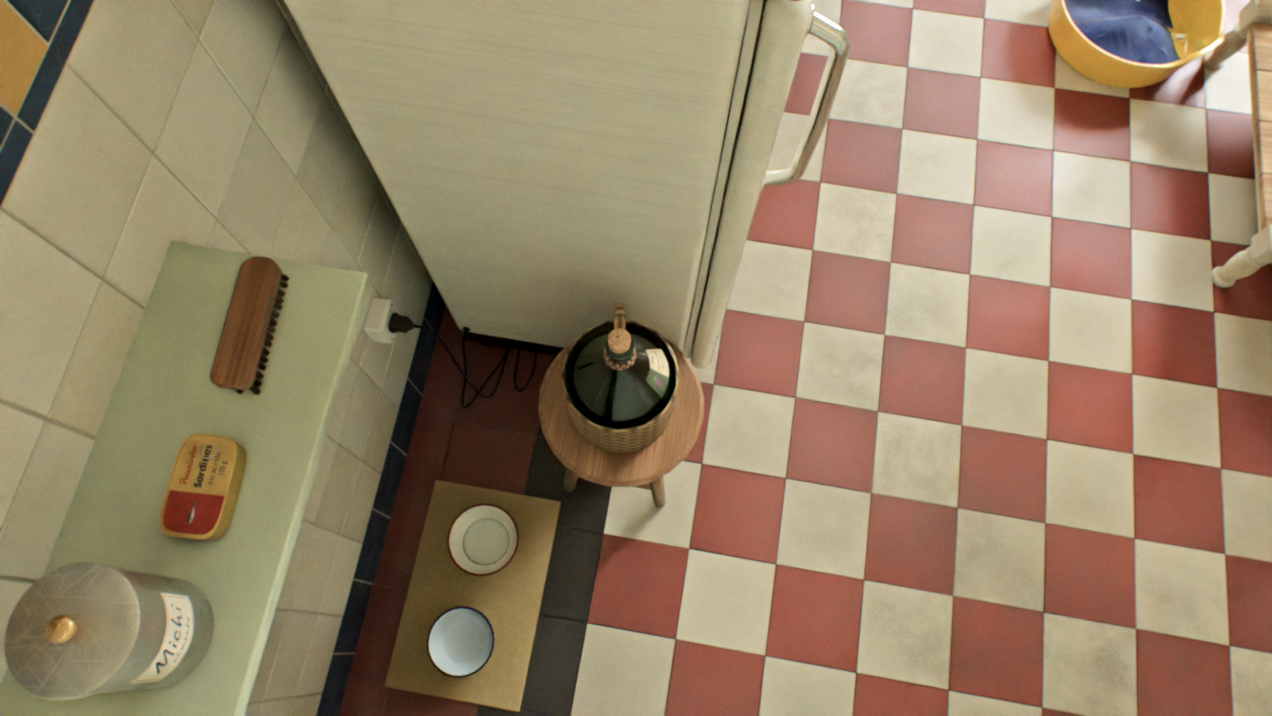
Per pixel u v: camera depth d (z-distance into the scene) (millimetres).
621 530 1993
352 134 1439
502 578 1955
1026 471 2035
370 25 1001
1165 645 1912
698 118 1060
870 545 1981
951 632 1926
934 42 2422
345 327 957
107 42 840
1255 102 2133
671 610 1936
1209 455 2047
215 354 906
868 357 2126
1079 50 2319
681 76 990
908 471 2036
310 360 945
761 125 1051
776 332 2148
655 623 1928
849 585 1953
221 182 1074
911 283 2189
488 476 2034
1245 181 2279
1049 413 2080
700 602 1942
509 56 1010
